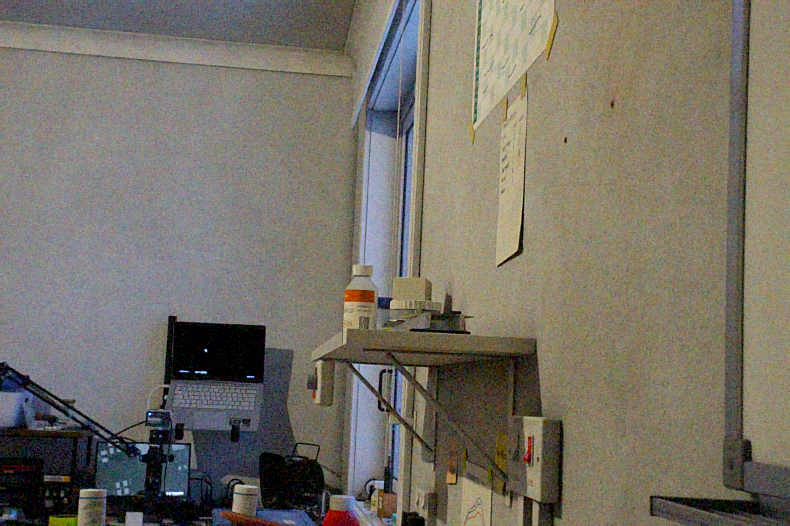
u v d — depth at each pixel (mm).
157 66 4132
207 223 4096
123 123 4097
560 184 1227
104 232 4051
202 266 4079
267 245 4113
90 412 3984
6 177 4031
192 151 4116
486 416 1549
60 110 4076
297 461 3796
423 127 2329
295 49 4126
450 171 1981
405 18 2755
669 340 875
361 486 3512
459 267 1832
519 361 1371
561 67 1255
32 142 4053
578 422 1107
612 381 1009
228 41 4095
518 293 1397
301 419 4066
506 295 1465
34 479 3752
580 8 1192
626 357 974
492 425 1507
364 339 1270
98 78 4103
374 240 3593
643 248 947
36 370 3978
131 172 4083
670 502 640
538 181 1328
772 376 674
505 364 1448
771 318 679
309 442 4061
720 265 788
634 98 995
